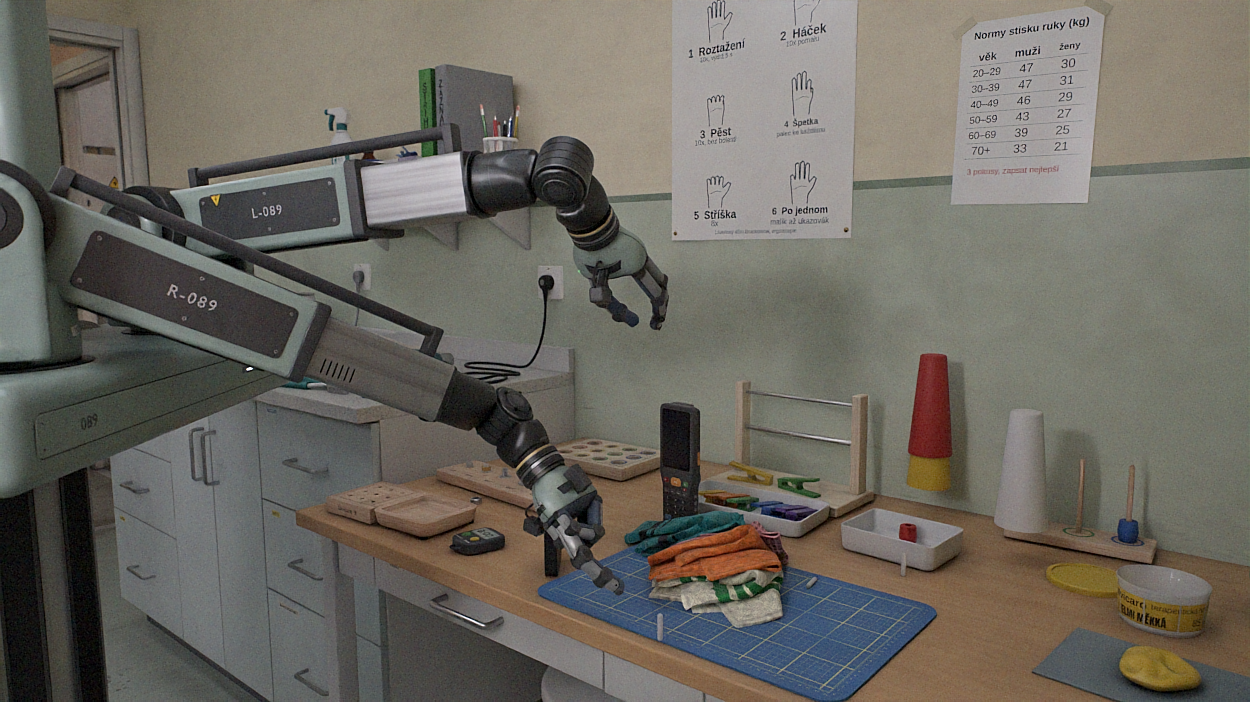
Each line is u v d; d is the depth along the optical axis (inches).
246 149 120.09
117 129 142.84
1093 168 50.95
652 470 68.86
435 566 48.53
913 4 57.01
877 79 59.13
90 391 28.75
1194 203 47.86
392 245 99.13
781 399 66.70
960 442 57.80
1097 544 49.15
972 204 55.76
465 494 62.47
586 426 81.13
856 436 58.37
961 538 49.24
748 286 67.68
